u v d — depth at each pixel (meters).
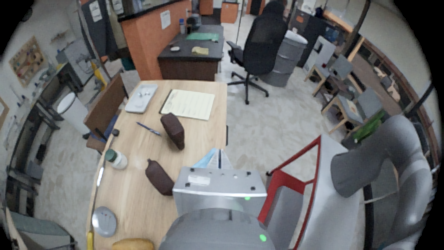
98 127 0.601
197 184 0.140
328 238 0.331
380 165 0.238
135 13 0.410
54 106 1.412
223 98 0.555
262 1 4.779
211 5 4.108
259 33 1.009
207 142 0.450
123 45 0.734
